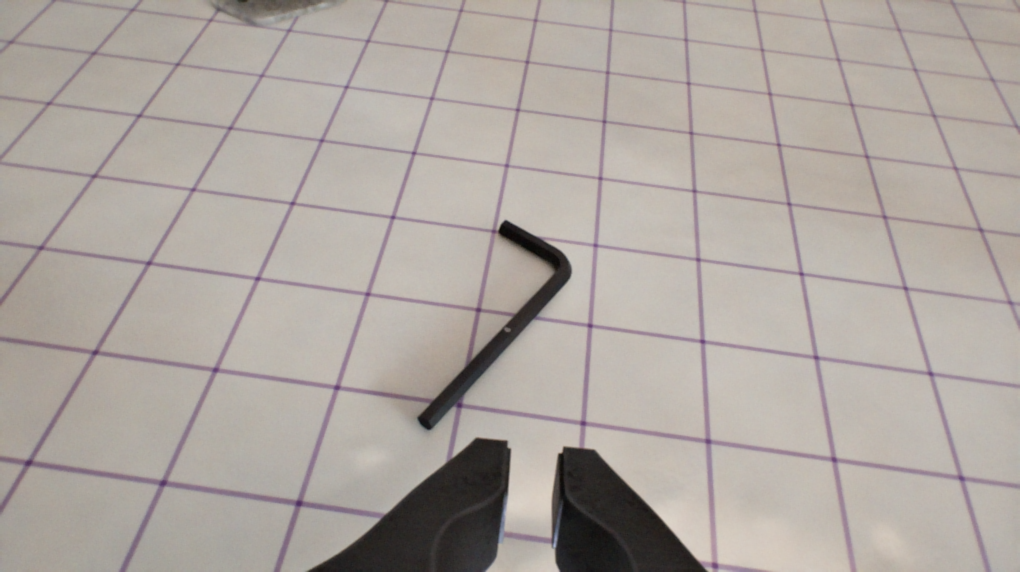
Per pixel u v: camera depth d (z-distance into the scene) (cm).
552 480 24.5
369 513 23.3
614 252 31.4
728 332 29.1
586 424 26.0
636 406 26.6
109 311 27.7
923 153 37.4
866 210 34.3
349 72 38.5
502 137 35.9
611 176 34.6
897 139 38.0
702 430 26.1
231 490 23.5
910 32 45.1
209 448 24.4
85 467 23.7
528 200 33.1
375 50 39.9
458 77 38.8
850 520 24.3
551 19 43.2
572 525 16.9
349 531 22.9
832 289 30.9
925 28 45.6
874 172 36.1
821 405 27.2
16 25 39.1
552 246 30.6
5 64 36.9
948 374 28.5
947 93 41.1
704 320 29.4
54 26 39.3
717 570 22.9
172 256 29.6
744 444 25.9
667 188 34.3
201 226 30.7
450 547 16.1
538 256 31.0
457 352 27.6
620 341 28.4
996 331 30.1
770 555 23.4
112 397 25.3
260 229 30.9
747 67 41.4
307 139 34.8
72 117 34.6
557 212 32.8
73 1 40.9
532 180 34.0
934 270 32.1
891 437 26.5
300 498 23.5
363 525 23.1
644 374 27.5
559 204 33.1
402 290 29.3
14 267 28.7
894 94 40.7
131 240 30.0
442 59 39.8
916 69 42.5
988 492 25.3
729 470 25.2
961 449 26.4
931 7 47.4
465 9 43.3
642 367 27.7
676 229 32.6
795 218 33.6
